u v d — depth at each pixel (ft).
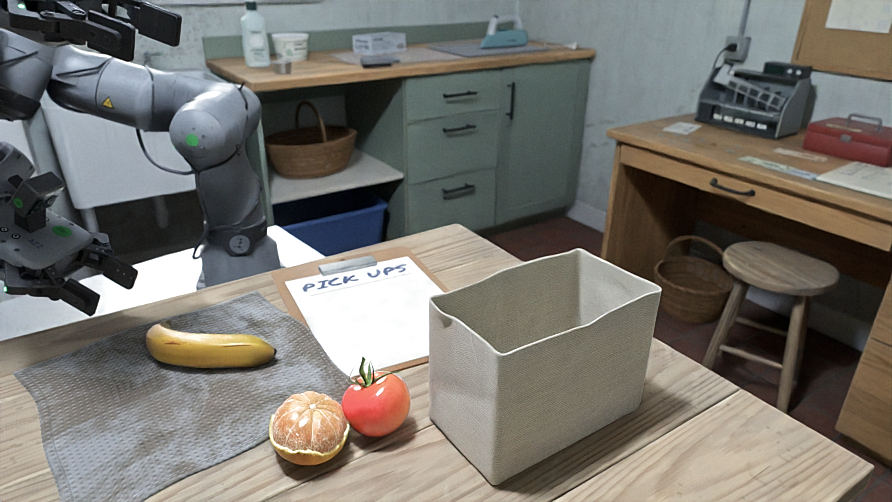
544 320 2.295
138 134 3.723
